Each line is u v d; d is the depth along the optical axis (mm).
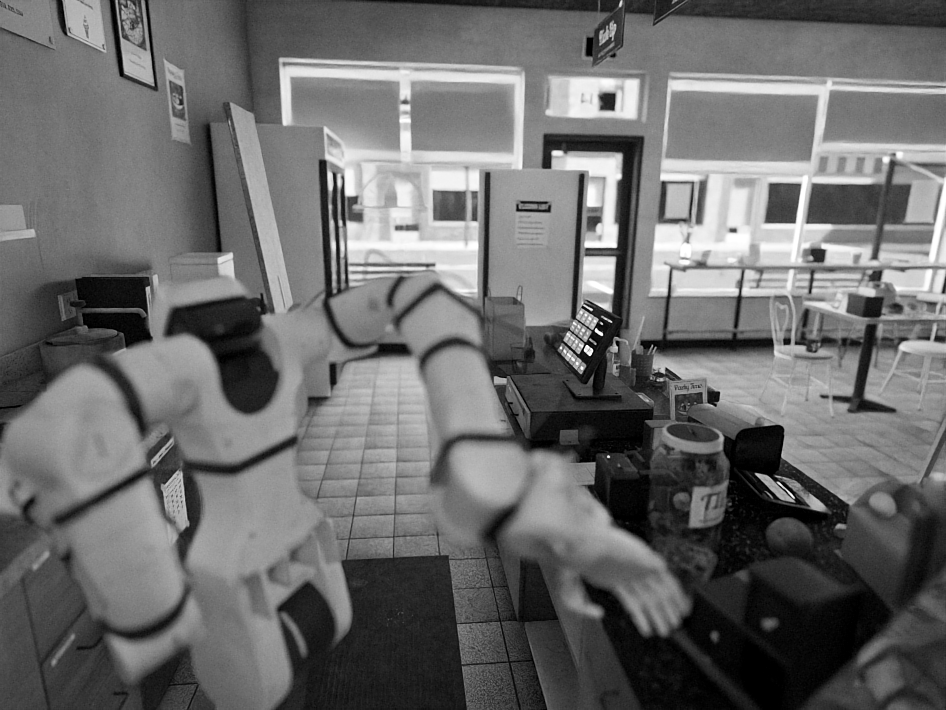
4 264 2015
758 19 5629
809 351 4416
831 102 5988
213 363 790
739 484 1635
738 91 5871
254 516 854
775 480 1619
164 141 3370
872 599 1130
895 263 6151
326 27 5277
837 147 6108
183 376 747
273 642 856
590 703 1216
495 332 2844
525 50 5493
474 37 5421
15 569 1058
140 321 2454
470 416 667
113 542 652
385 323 909
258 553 861
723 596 951
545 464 598
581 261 3690
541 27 5458
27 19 2116
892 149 6173
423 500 3136
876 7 5265
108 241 2720
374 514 2992
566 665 1884
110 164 2749
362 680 1964
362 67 5429
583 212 3615
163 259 3332
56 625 1218
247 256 4311
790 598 803
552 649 1950
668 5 2296
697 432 1309
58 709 1221
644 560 702
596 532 658
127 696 1438
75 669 1284
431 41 5393
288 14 5221
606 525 673
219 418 798
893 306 4372
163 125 3359
